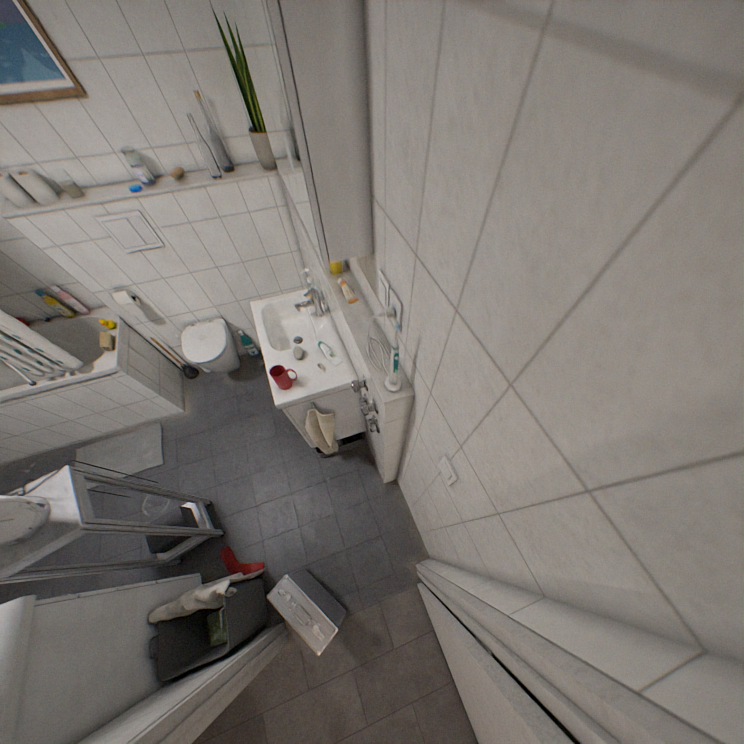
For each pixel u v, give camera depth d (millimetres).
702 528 205
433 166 358
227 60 1134
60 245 1340
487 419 449
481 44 239
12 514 715
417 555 1650
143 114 1175
